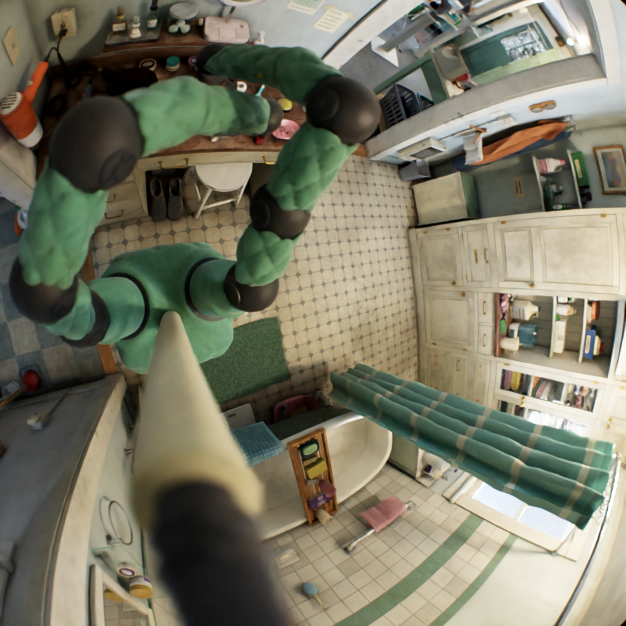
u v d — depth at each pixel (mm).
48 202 154
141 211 1235
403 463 1766
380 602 782
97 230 1212
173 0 339
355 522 1389
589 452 494
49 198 153
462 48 2911
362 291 2213
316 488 1422
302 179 334
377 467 1718
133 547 550
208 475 78
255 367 1794
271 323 1821
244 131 355
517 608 435
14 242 909
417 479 1626
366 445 1868
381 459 1742
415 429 1113
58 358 1134
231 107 273
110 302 449
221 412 1699
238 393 1740
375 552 1124
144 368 609
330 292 2054
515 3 899
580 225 1077
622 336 947
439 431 955
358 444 1917
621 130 669
